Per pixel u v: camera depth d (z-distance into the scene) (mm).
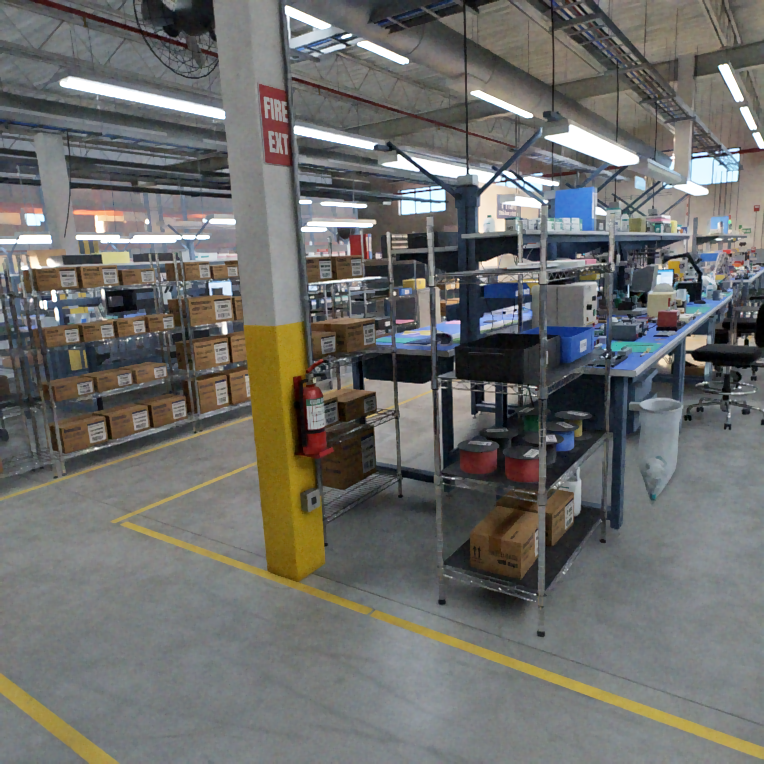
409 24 4876
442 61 5776
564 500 2732
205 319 5420
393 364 3539
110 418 4733
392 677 2121
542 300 2041
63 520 3625
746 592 2523
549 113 2855
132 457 4784
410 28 5144
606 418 2878
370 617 2483
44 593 2803
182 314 5177
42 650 2377
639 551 2907
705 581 2621
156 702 2058
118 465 4604
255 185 2442
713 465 3974
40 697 2112
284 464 2671
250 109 2377
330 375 6900
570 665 2136
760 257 15176
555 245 4502
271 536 2821
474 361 2262
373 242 21743
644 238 5330
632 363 3004
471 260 3406
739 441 4421
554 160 11789
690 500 3452
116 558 3109
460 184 3337
